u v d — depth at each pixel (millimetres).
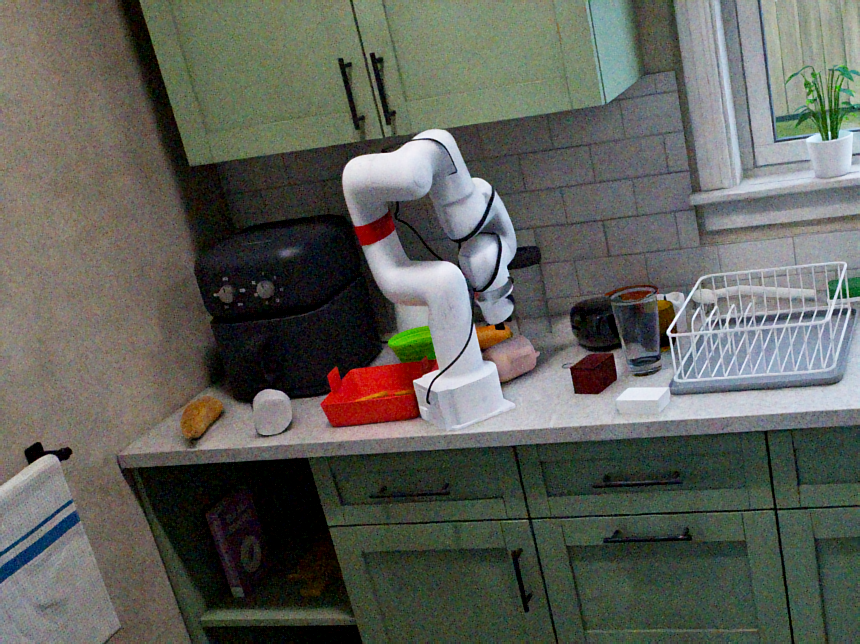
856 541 2214
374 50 2349
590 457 2276
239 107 2483
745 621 2350
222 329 2607
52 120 2419
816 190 2529
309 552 2910
